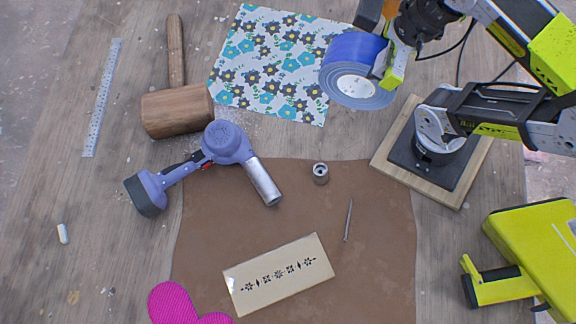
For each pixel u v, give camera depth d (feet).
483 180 3.122
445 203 3.035
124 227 3.183
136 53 3.755
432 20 2.169
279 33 3.719
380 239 3.017
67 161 3.416
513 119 2.227
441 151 2.880
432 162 3.039
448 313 2.812
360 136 3.317
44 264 3.122
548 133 2.110
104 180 3.333
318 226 3.077
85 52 3.800
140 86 3.626
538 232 2.659
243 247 3.063
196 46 3.736
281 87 3.520
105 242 3.151
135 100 3.579
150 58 3.725
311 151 3.300
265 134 3.380
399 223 3.043
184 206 3.202
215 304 2.931
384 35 2.394
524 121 2.167
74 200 3.290
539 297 2.729
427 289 2.876
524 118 2.177
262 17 3.798
